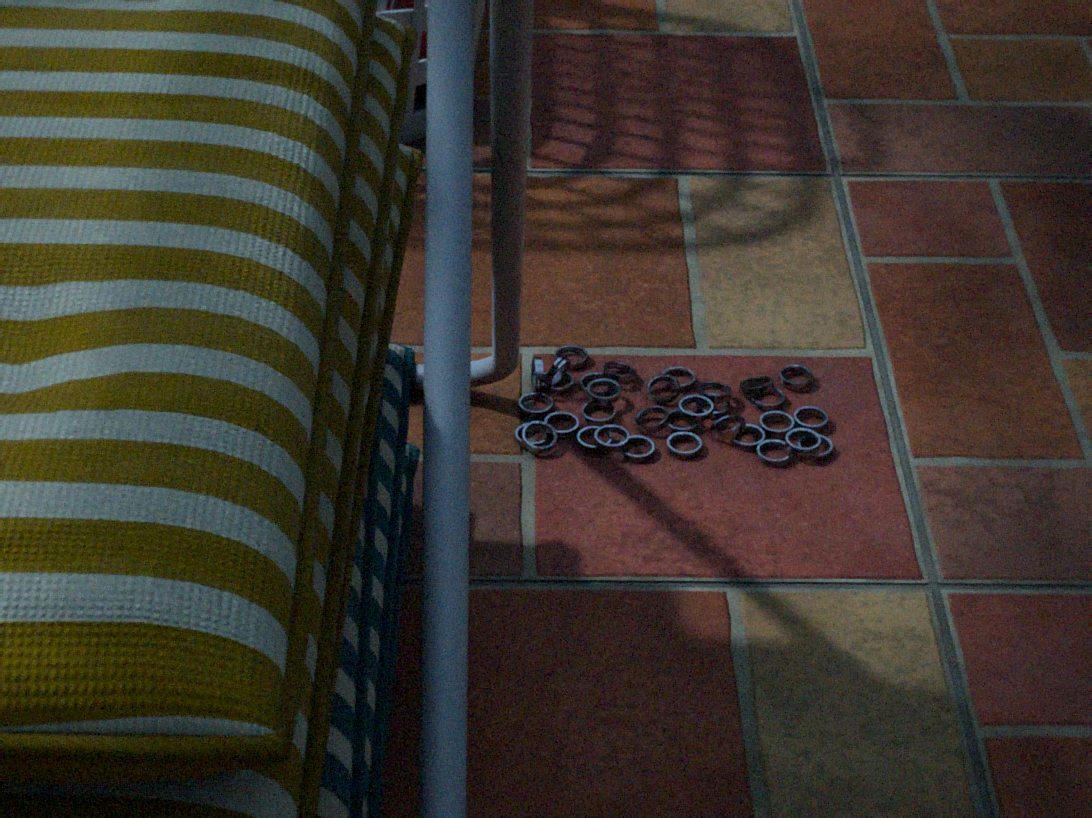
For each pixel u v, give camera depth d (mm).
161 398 625
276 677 564
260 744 551
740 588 1184
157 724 552
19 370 649
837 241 1476
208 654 557
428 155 727
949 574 1195
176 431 613
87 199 710
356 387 795
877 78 1670
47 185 716
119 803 599
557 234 1476
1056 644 1151
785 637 1151
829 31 1734
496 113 874
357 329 819
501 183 951
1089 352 1375
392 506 1065
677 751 1081
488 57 1686
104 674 551
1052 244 1478
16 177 720
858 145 1584
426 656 715
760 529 1224
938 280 1438
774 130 1600
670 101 1634
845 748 1085
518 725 1093
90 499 587
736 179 1541
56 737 551
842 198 1527
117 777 568
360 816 810
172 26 813
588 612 1164
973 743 1093
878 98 1645
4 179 719
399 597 1116
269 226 712
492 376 1290
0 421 615
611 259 1451
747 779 1067
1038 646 1149
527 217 1493
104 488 590
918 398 1329
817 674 1128
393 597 1015
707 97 1640
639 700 1110
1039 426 1308
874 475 1266
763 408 1314
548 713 1101
